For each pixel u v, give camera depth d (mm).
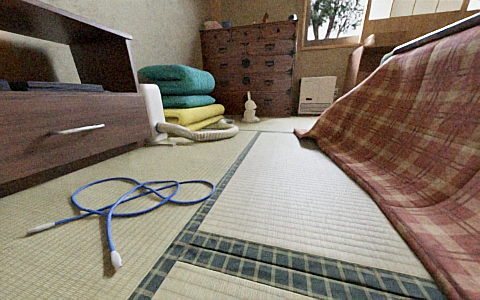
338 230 290
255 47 1685
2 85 380
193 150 717
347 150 605
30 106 391
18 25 496
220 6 2037
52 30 535
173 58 1407
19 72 602
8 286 209
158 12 1216
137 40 1064
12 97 365
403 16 1637
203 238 276
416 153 386
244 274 220
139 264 235
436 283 207
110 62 673
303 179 464
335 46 1847
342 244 263
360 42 1787
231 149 725
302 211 337
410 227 270
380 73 581
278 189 416
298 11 1865
